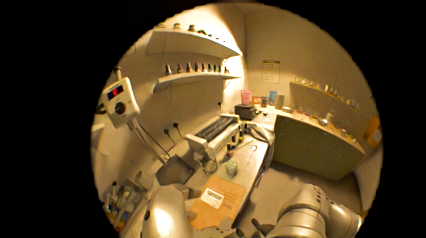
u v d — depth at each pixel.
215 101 0.747
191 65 0.353
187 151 0.437
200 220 0.178
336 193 0.632
